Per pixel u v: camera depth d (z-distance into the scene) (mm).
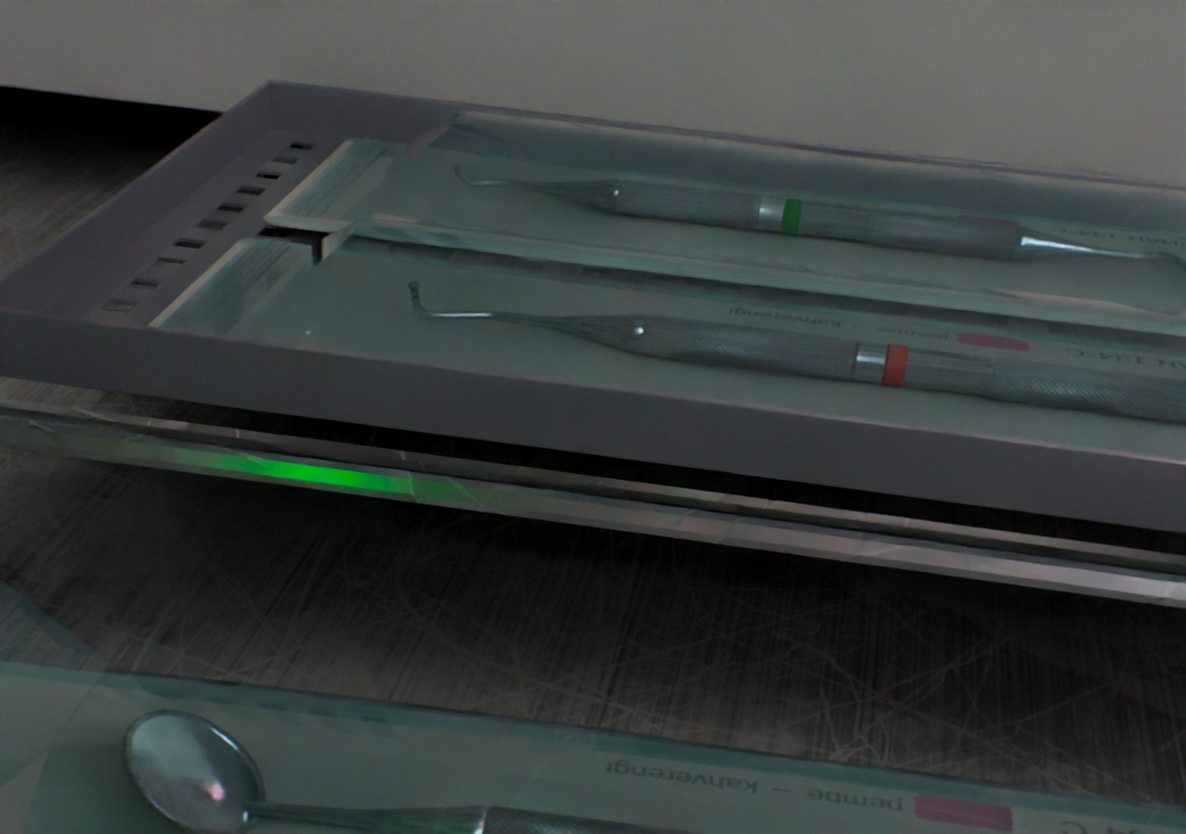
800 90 561
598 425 370
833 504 421
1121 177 519
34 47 590
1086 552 355
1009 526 418
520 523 402
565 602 374
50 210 552
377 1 568
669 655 359
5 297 393
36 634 349
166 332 375
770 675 356
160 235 461
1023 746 341
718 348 401
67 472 407
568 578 382
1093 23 541
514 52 569
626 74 567
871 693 353
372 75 578
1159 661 372
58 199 561
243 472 363
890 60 554
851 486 368
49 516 389
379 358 371
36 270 405
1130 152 556
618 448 371
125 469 410
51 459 412
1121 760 340
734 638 366
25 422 369
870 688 354
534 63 569
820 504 421
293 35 576
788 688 352
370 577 377
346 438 432
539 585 379
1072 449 358
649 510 356
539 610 370
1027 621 381
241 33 578
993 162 562
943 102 557
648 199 485
